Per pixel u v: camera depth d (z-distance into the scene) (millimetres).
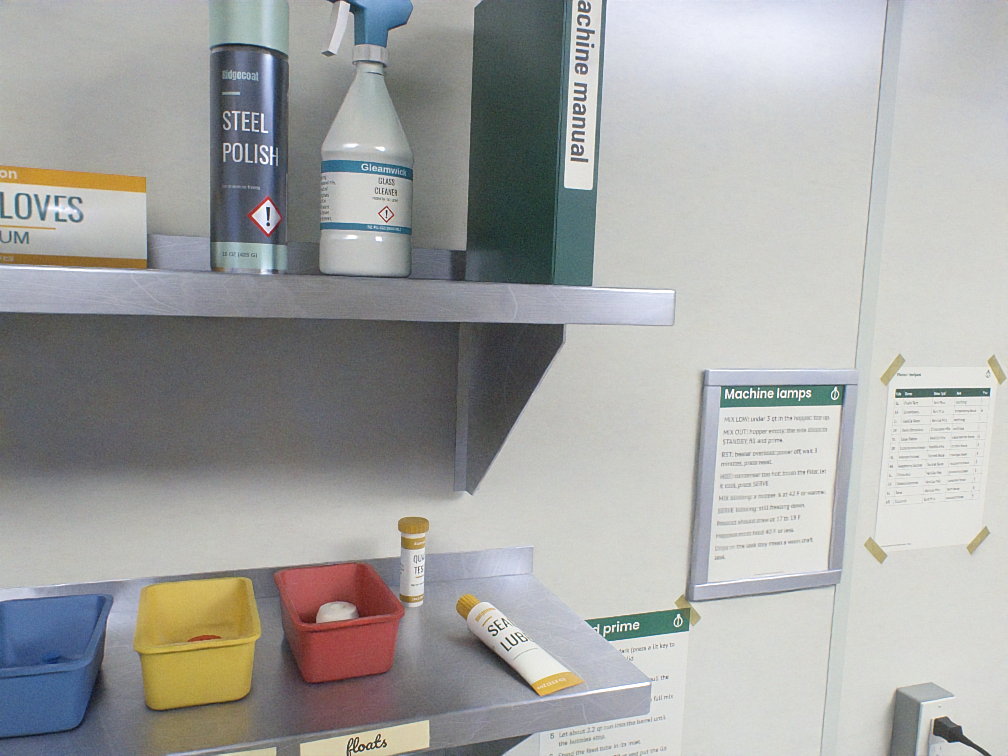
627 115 1020
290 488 933
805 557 1197
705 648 1162
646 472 1093
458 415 990
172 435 882
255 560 929
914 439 1249
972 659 1354
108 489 867
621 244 1039
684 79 1041
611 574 1094
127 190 683
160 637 803
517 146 791
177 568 901
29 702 635
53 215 663
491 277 860
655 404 1085
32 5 791
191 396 884
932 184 1201
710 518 1123
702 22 1040
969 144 1216
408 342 959
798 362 1157
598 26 706
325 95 894
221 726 669
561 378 1033
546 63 726
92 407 852
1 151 796
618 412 1067
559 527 1058
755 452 1143
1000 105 1228
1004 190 1251
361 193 766
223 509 910
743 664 1189
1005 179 1249
